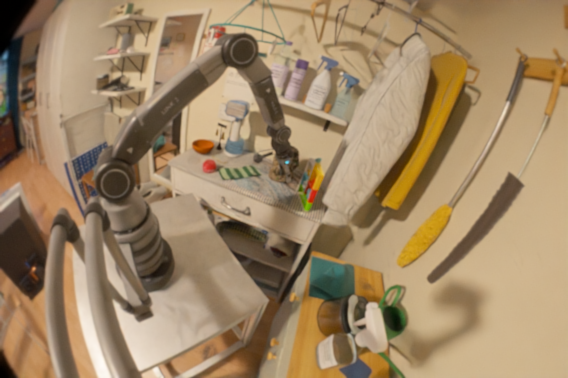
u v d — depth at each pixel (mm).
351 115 910
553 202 163
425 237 503
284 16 661
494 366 159
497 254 289
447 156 588
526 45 166
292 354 411
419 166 515
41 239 513
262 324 1127
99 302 57
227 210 875
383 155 502
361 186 558
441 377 261
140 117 240
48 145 692
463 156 498
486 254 322
